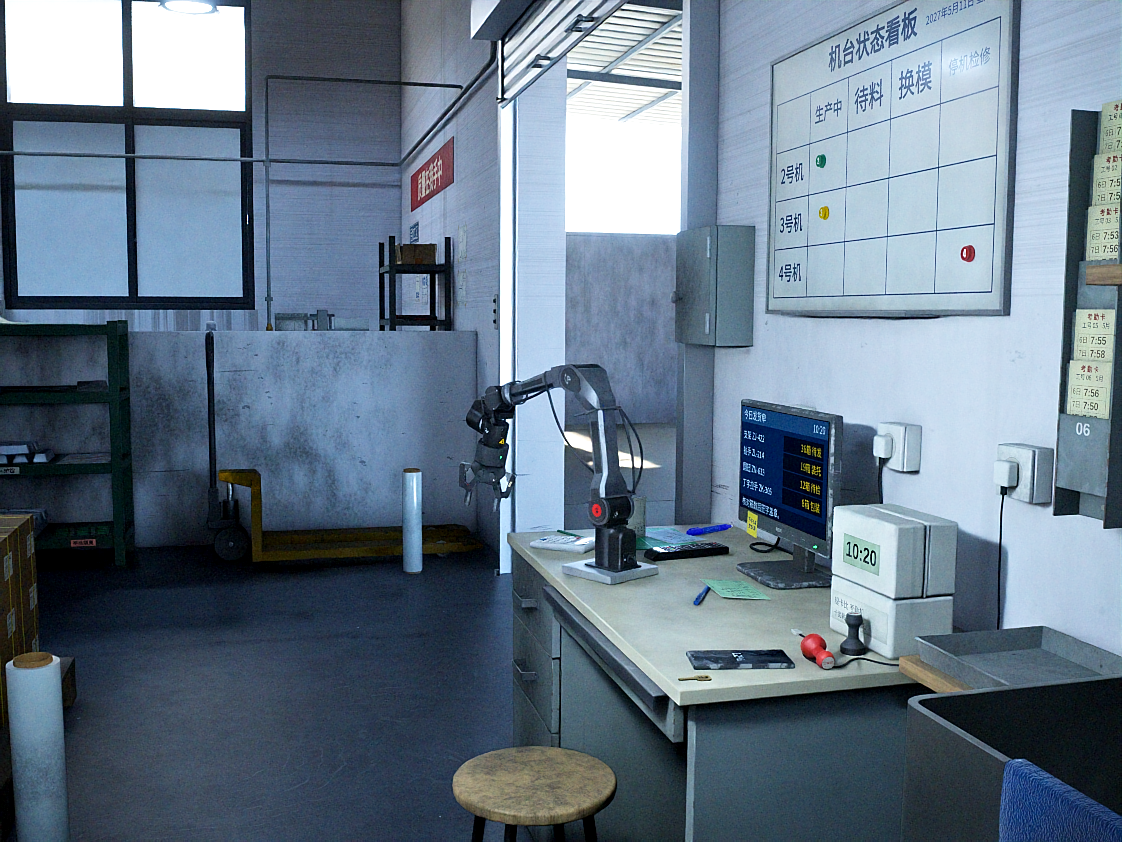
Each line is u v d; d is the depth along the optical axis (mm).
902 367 2105
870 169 2177
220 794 2933
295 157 9598
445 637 4408
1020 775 1077
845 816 1706
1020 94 1748
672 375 13329
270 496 6196
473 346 6405
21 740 2388
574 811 1850
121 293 9476
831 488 2062
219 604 4873
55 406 5858
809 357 2471
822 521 2092
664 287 13191
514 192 5333
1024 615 1768
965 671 1527
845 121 2267
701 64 2907
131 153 9373
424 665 4052
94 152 9305
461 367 6399
